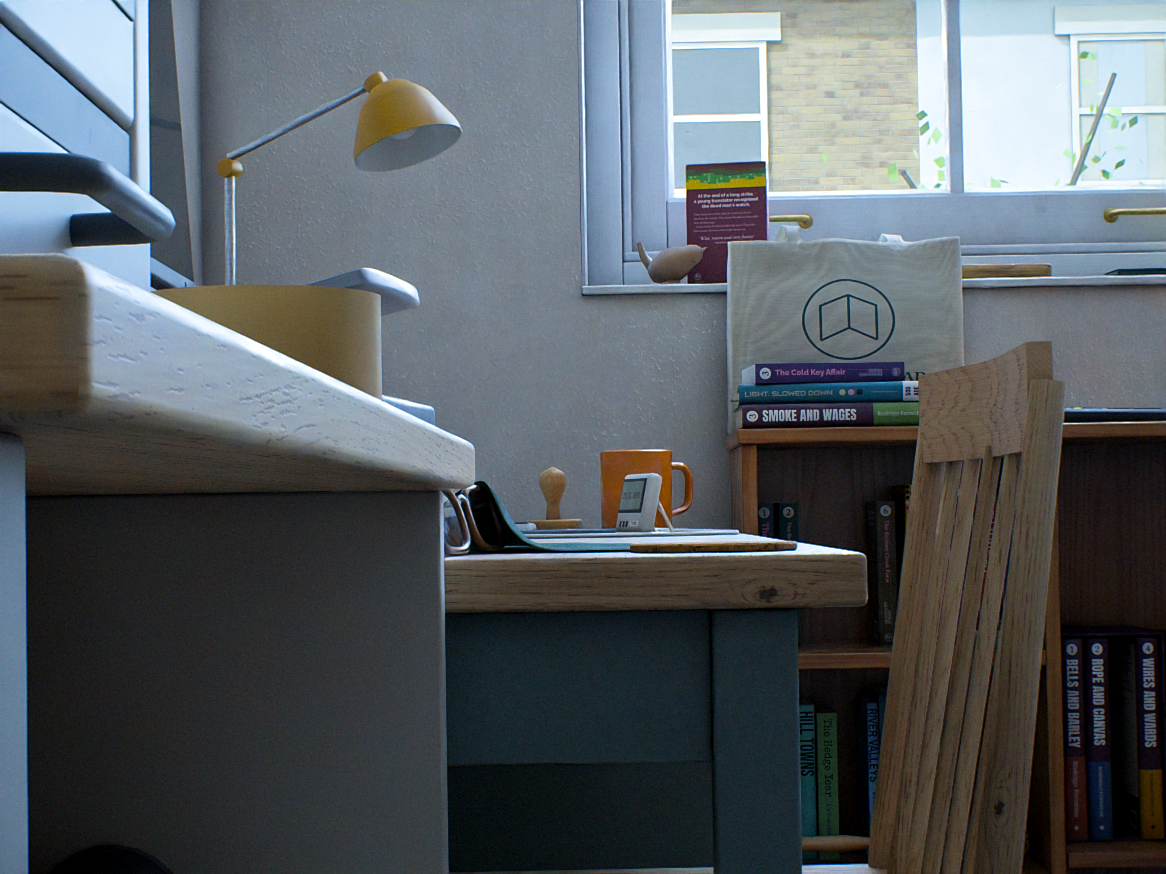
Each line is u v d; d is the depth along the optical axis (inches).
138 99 27.15
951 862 63.68
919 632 73.41
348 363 31.92
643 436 111.85
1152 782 102.63
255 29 113.02
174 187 76.68
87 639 42.29
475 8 112.83
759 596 43.95
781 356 106.52
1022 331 111.66
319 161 112.70
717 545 46.09
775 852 44.54
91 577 42.33
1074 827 102.63
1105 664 102.94
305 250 112.54
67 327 11.93
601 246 119.56
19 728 12.69
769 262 107.27
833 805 104.57
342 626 42.20
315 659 42.19
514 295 112.24
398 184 112.57
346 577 42.24
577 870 73.70
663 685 45.18
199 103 112.61
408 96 92.05
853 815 109.72
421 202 112.52
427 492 42.28
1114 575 109.90
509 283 112.27
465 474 40.48
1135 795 103.52
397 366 112.23
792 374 100.56
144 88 27.49
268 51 112.96
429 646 42.16
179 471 24.37
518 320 112.19
